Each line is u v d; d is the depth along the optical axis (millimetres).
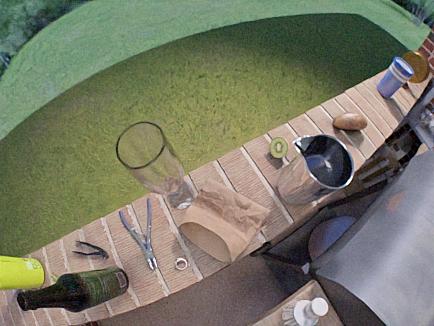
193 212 322
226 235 284
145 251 304
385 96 489
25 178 1432
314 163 331
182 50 2347
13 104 2269
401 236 250
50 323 208
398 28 3767
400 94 514
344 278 260
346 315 259
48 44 3593
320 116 448
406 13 6520
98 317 240
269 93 1825
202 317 880
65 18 5313
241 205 331
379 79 544
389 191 450
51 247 296
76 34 3475
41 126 1815
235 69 2029
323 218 1034
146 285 281
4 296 203
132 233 320
